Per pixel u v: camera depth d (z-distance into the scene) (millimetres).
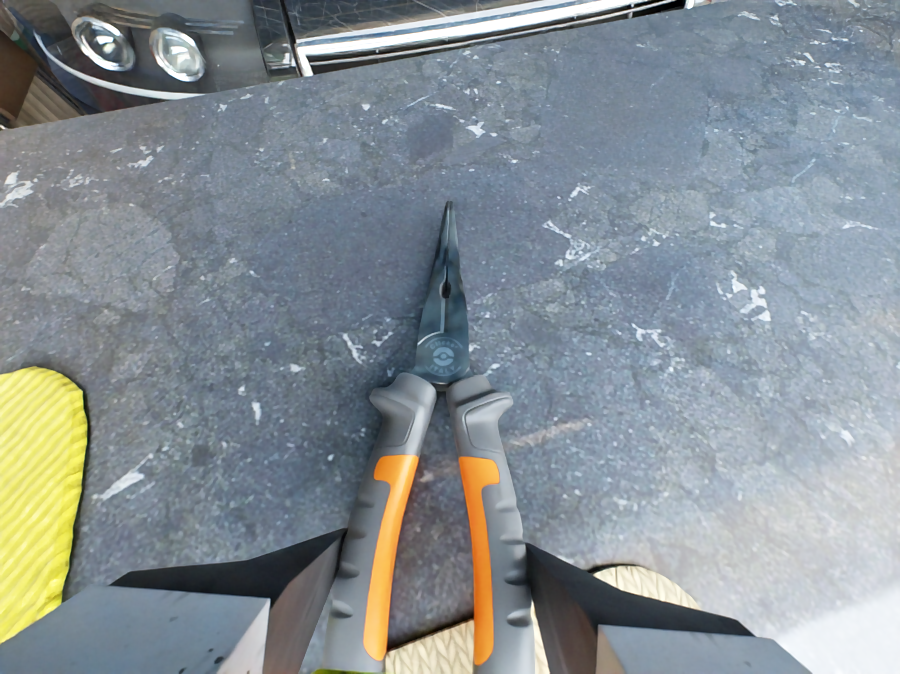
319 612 98
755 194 209
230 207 210
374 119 247
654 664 59
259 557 89
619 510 136
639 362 163
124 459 147
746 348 165
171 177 223
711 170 219
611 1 548
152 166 228
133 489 141
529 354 165
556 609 89
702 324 171
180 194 216
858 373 159
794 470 141
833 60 271
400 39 508
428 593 125
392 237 198
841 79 260
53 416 150
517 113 247
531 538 132
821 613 121
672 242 194
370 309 177
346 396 157
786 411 152
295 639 81
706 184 213
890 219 199
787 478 140
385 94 260
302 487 141
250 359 166
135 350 169
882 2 311
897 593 123
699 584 125
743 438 147
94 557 131
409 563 129
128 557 131
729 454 144
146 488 141
